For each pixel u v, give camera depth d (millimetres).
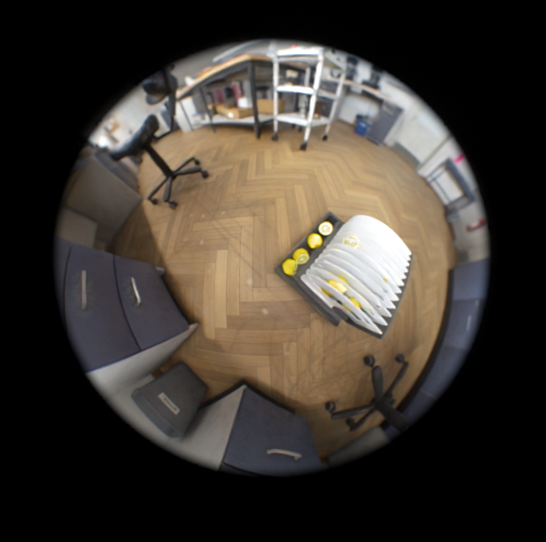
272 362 398
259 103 674
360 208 603
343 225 445
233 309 466
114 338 87
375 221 303
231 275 507
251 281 498
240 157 768
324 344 413
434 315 354
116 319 122
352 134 1096
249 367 391
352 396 297
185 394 222
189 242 559
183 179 733
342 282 249
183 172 591
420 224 587
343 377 350
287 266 387
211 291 488
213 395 329
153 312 262
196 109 972
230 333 437
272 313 460
